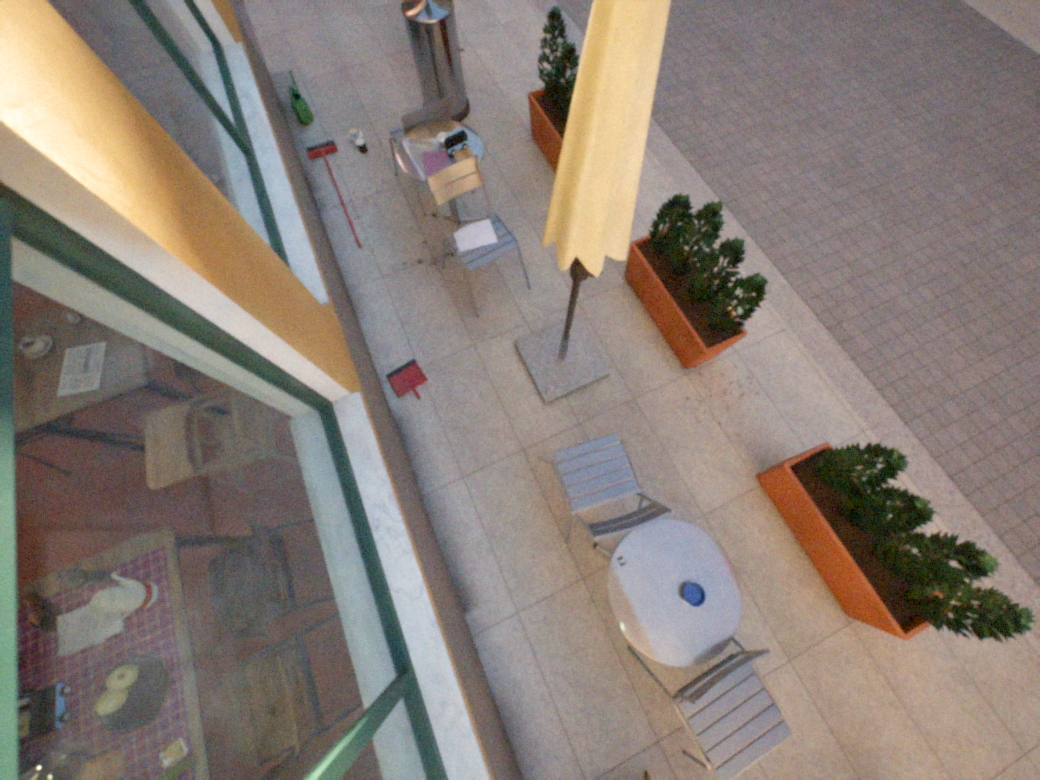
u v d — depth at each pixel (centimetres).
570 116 118.0
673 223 270.2
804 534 238.8
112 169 91.3
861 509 200.7
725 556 178.3
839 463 204.0
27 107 74.5
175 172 120.2
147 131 114.3
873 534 219.9
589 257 157.5
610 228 148.8
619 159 120.2
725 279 239.5
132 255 96.2
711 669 191.6
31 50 82.0
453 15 313.2
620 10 90.0
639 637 167.3
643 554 178.6
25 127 72.0
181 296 111.7
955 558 183.2
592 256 156.4
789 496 236.1
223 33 293.1
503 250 271.8
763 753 175.9
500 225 279.4
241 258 140.7
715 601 172.0
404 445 271.0
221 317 124.1
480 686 204.4
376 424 225.1
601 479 217.8
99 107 96.6
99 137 91.7
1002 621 163.7
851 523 213.5
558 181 138.1
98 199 83.3
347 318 270.1
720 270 242.8
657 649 165.8
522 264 294.3
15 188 76.1
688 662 164.2
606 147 118.2
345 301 288.1
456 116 375.2
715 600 172.1
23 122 72.1
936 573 185.9
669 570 176.3
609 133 114.4
